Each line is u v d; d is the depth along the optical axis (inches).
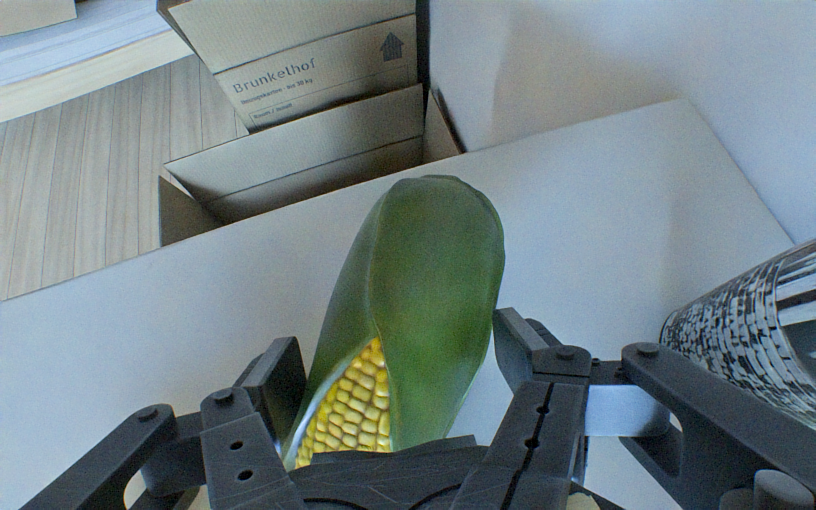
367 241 5.19
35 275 49.37
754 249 6.85
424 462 2.43
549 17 13.76
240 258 7.48
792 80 6.63
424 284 4.58
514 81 18.57
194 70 62.04
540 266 7.04
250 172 34.83
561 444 2.07
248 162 33.62
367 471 2.41
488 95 22.45
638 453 3.08
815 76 6.30
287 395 4.46
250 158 33.27
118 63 49.24
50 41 44.87
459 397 4.99
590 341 6.48
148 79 62.36
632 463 5.68
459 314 4.70
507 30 17.37
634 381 3.08
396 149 38.51
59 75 47.60
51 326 7.18
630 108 11.28
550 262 7.06
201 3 20.28
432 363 4.42
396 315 4.42
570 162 7.82
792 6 6.32
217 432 2.63
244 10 21.81
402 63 30.81
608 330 6.52
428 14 28.28
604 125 8.13
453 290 4.71
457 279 4.78
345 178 40.44
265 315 7.02
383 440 4.18
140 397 6.56
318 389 4.48
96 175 55.23
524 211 7.47
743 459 2.01
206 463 2.28
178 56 51.84
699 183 7.47
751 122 7.59
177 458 3.19
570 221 7.33
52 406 6.56
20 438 6.37
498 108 21.66
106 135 58.22
